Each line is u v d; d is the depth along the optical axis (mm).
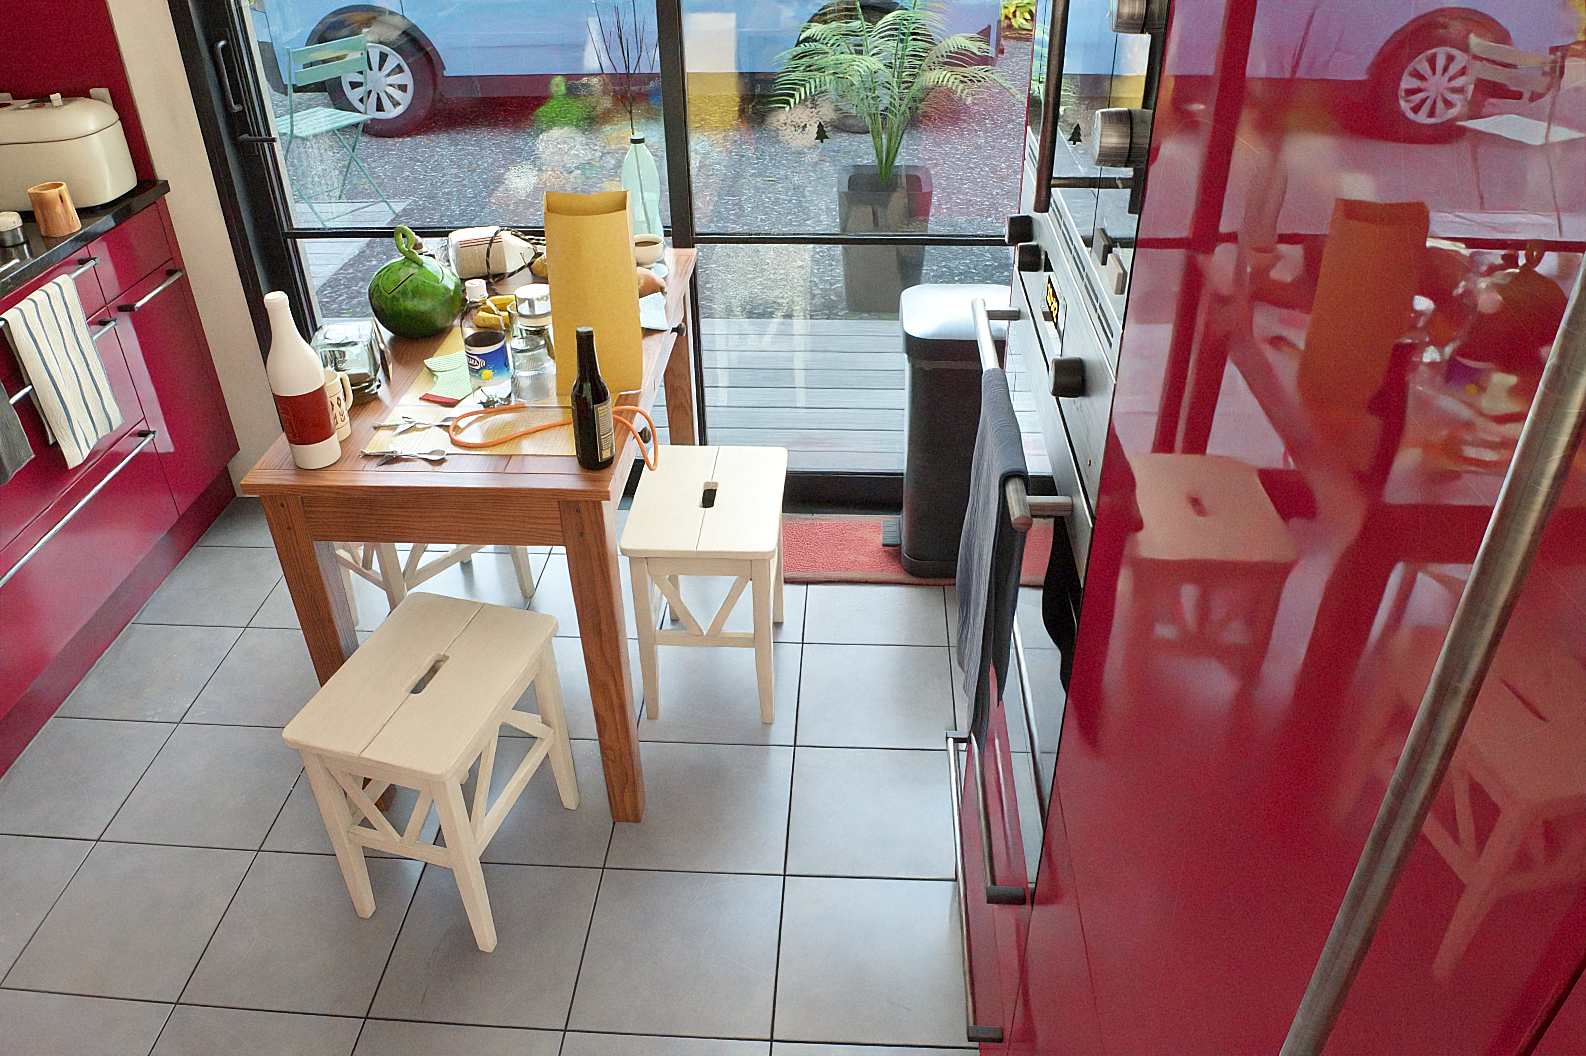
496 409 1967
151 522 2717
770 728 2409
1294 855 487
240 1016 1843
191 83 2569
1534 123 315
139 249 2638
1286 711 502
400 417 1960
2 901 2033
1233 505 581
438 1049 1798
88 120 2442
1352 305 440
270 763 2334
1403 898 386
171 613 2763
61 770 2316
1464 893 346
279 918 2010
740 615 2733
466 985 1897
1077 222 1016
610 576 1874
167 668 2589
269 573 2900
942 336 2459
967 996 1426
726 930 1987
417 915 2017
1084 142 1069
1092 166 951
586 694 2505
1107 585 872
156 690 2525
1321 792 460
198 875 2090
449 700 1824
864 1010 1852
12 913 2011
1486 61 340
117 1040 1802
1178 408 685
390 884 2074
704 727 2415
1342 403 449
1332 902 445
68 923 1995
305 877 2087
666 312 2325
